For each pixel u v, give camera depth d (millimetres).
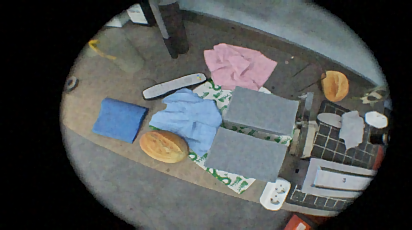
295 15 395
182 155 390
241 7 434
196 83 464
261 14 438
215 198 1218
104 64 480
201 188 1227
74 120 424
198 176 428
